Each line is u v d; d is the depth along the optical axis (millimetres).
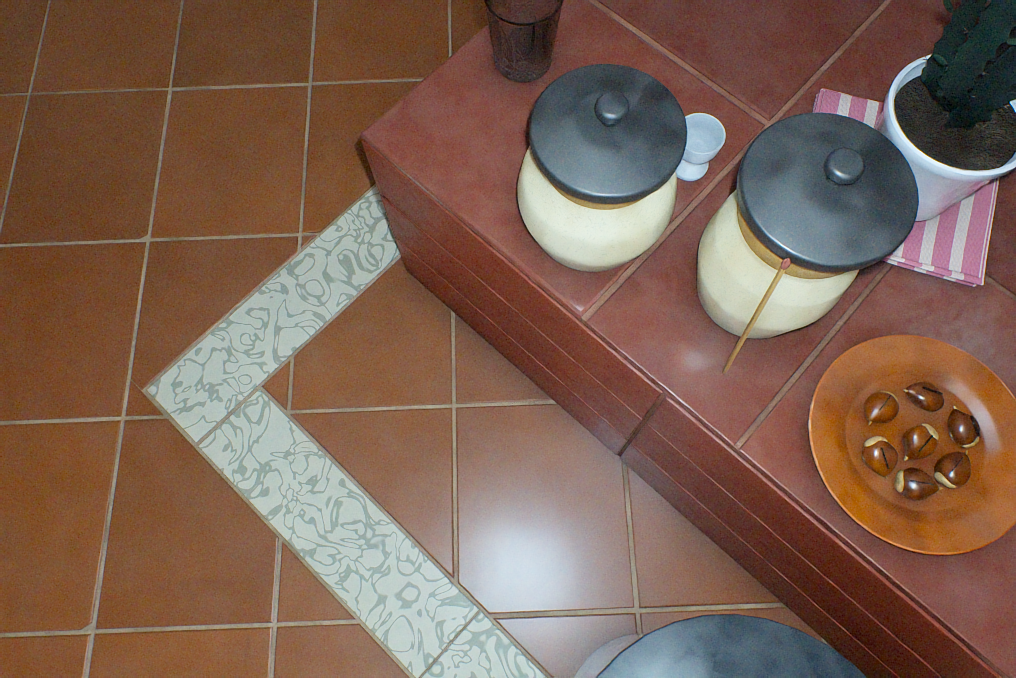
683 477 891
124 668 976
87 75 1296
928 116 682
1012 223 772
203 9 1343
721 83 834
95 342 1130
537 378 1059
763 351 727
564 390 997
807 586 852
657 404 771
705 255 666
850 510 655
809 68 839
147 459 1069
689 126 766
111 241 1189
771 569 909
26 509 1047
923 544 646
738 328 696
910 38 852
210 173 1228
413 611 997
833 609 845
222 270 1169
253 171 1229
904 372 708
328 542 1028
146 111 1269
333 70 1296
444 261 953
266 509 1044
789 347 728
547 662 974
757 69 839
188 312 1145
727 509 857
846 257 536
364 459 1066
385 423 1084
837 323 739
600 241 667
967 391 698
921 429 670
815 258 537
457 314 1128
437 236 892
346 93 1278
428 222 876
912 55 844
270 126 1258
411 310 1143
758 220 547
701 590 1003
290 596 1005
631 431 907
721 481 794
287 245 1183
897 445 686
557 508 1041
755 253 592
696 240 769
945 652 687
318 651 982
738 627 583
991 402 691
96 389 1105
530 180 680
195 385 1106
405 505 1044
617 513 1039
